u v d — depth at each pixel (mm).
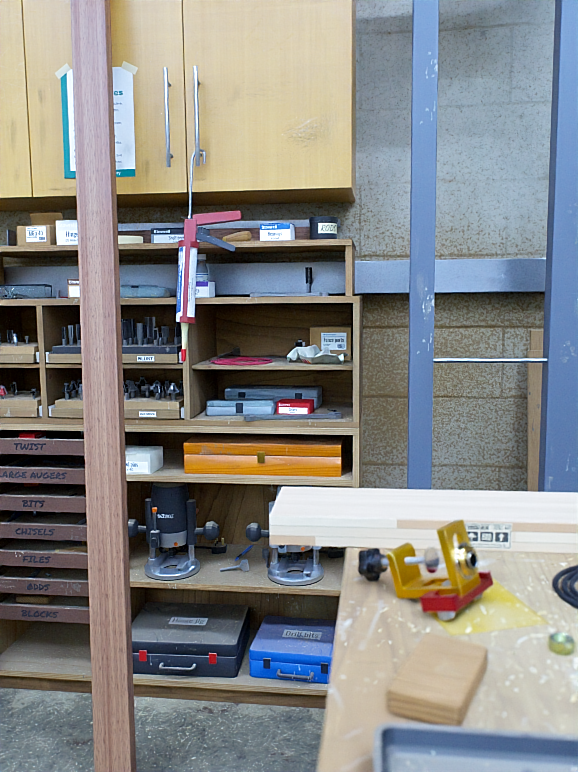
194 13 1924
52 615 2167
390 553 828
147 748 1947
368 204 2241
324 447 2021
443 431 2301
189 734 2007
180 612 2354
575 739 531
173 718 2084
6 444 2115
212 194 2052
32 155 2034
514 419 2267
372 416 2325
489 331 2242
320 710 2116
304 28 1893
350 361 2103
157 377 2393
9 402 2110
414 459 1836
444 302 2249
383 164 2219
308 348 2078
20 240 2099
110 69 1869
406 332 2276
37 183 2042
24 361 2068
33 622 2529
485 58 2142
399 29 2163
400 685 600
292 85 1916
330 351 2141
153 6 1937
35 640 2402
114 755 1768
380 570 856
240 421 2013
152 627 2251
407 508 1027
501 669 671
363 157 2224
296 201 2229
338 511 1017
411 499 1071
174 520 2135
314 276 2192
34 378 2451
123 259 2366
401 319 2273
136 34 1953
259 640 2200
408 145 2202
